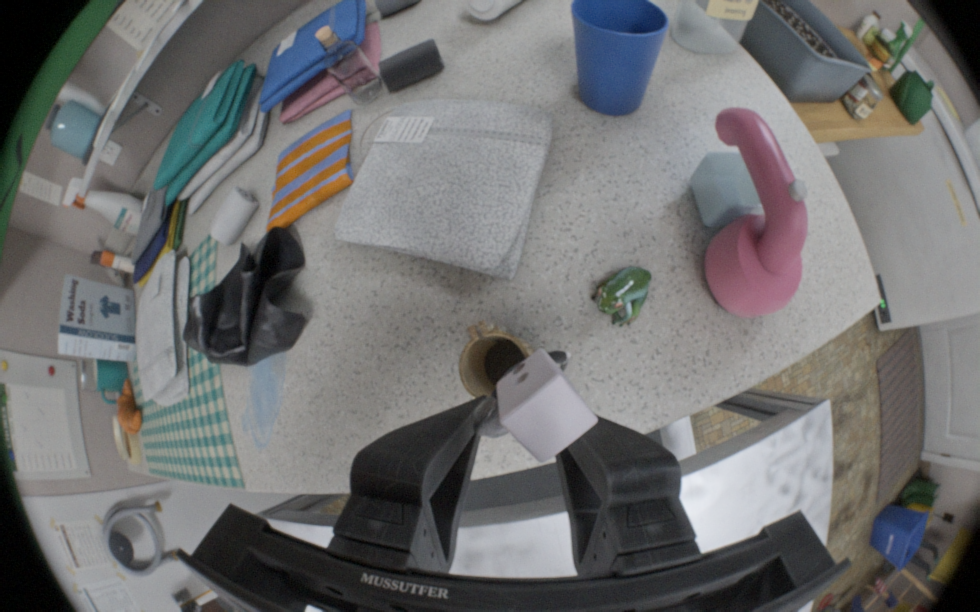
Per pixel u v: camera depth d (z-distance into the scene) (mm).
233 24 229
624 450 71
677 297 198
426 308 229
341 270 250
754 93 204
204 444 264
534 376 63
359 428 226
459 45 272
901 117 214
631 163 218
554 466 755
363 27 248
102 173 244
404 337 229
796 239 117
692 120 213
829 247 173
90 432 264
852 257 166
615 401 196
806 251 179
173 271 281
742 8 146
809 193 183
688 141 211
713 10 160
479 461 206
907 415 596
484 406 75
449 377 219
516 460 201
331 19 250
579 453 84
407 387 223
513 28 264
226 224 260
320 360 241
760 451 261
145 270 309
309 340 247
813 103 285
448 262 228
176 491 513
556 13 259
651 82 225
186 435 275
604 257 211
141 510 330
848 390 765
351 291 245
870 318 771
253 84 297
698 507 267
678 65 223
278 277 229
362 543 51
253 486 240
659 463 63
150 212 314
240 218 268
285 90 248
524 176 209
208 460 259
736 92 208
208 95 240
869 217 671
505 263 214
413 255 238
